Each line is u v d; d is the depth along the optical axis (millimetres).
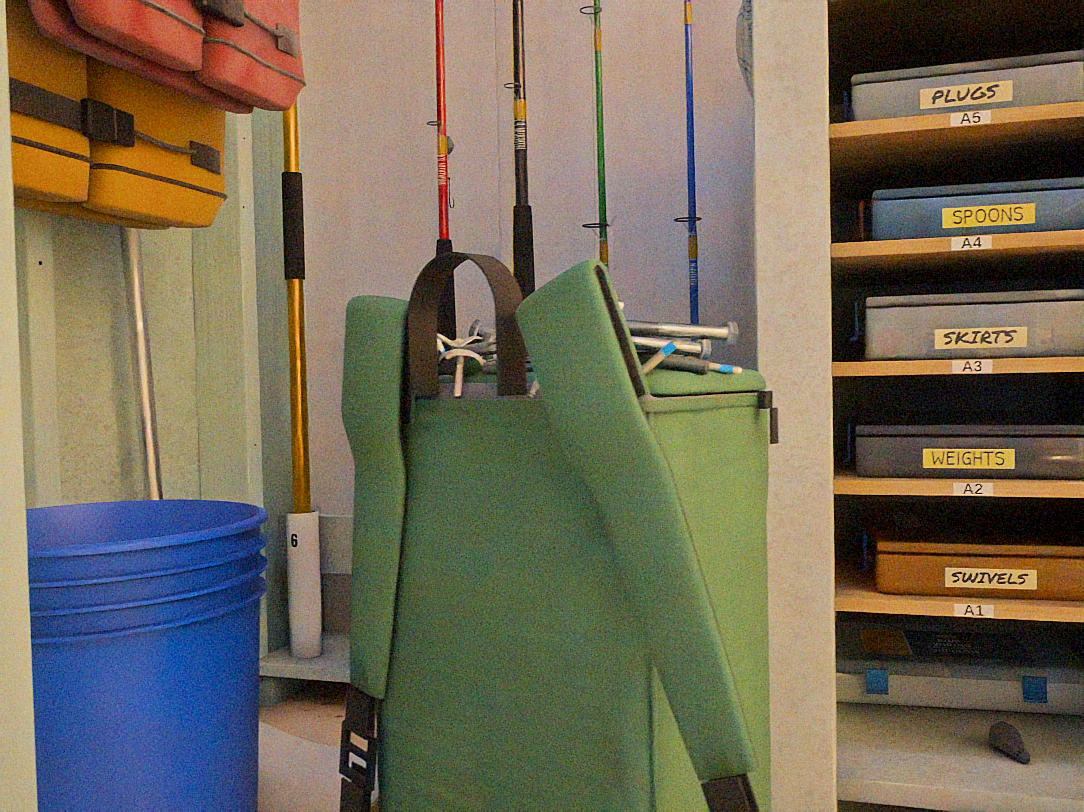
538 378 596
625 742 593
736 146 1441
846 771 873
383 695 736
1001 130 818
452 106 1565
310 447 1662
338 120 1623
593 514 602
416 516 715
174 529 1051
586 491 606
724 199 1449
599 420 564
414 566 719
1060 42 1132
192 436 1502
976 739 940
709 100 1449
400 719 737
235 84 993
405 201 1595
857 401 1158
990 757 897
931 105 824
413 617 722
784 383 821
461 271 1572
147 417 1307
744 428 645
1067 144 877
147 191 1061
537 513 634
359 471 737
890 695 1037
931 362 816
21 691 644
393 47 1590
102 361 1321
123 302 1361
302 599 1504
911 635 1139
